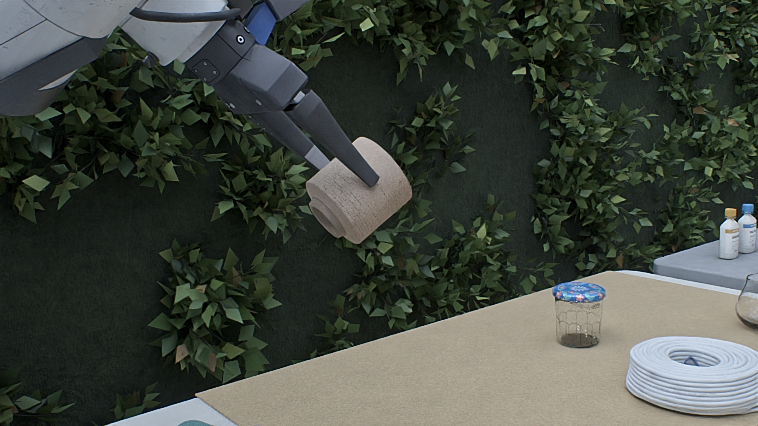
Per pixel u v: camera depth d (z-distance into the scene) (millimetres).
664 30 2198
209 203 1324
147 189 1249
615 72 2064
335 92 1471
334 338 1491
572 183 1883
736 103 2531
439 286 1603
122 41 1159
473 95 1718
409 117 1601
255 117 700
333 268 1516
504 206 1829
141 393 1282
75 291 1192
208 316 1183
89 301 1208
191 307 1183
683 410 917
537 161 1891
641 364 961
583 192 1871
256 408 987
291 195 1357
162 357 1299
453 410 960
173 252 1279
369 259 1440
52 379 1184
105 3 488
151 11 536
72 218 1176
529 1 1731
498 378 1061
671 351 1004
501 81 1773
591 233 2075
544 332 1255
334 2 1331
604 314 1343
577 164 1927
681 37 2262
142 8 570
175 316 1298
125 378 1261
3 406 1045
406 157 1531
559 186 1929
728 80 2478
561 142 1945
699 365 1009
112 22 511
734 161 2276
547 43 1713
